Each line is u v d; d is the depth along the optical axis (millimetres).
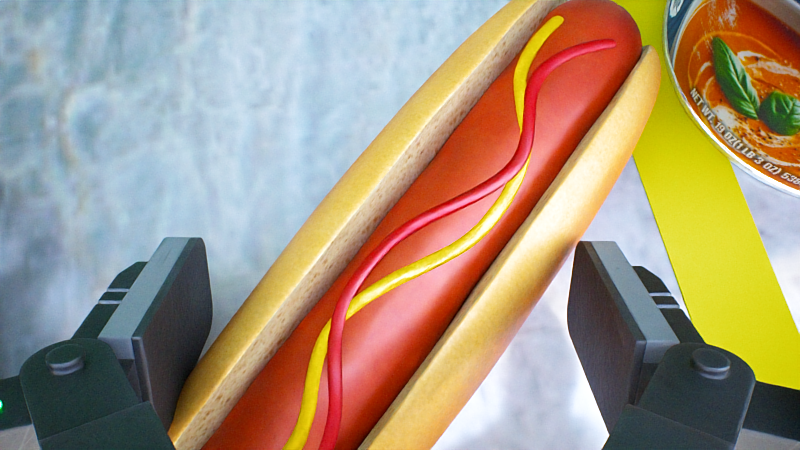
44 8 178
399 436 121
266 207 164
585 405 154
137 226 161
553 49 147
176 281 121
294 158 169
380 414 126
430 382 123
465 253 132
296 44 179
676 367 98
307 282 130
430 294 129
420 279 129
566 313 160
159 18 179
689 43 171
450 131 150
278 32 180
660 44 185
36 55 174
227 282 158
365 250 136
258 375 130
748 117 161
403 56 180
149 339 108
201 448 125
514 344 157
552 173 143
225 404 126
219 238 161
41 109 169
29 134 167
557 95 143
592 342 128
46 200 162
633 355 106
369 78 177
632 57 152
